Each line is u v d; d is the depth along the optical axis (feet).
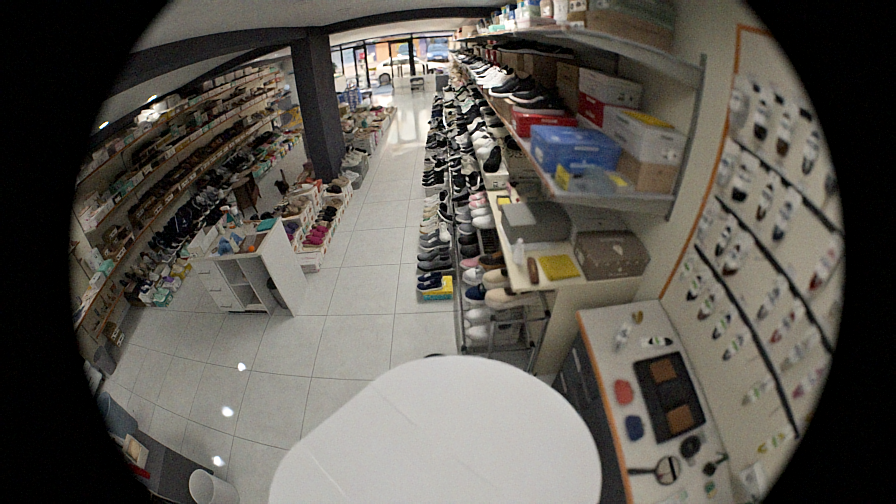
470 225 8.145
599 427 3.342
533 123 4.803
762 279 1.902
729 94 1.951
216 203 12.516
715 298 2.564
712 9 1.543
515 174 6.773
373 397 3.672
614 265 4.258
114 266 5.867
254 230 6.806
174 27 1.971
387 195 12.723
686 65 2.244
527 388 3.723
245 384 6.022
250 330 7.363
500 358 6.810
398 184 13.455
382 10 8.533
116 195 5.782
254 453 4.669
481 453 3.082
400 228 10.817
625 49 2.263
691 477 1.965
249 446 4.772
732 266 2.186
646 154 3.135
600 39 2.226
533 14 5.174
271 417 5.454
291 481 2.624
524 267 4.765
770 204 1.659
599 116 4.155
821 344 0.973
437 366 4.045
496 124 7.427
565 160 3.733
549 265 4.702
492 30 6.956
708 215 2.601
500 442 3.178
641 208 3.637
